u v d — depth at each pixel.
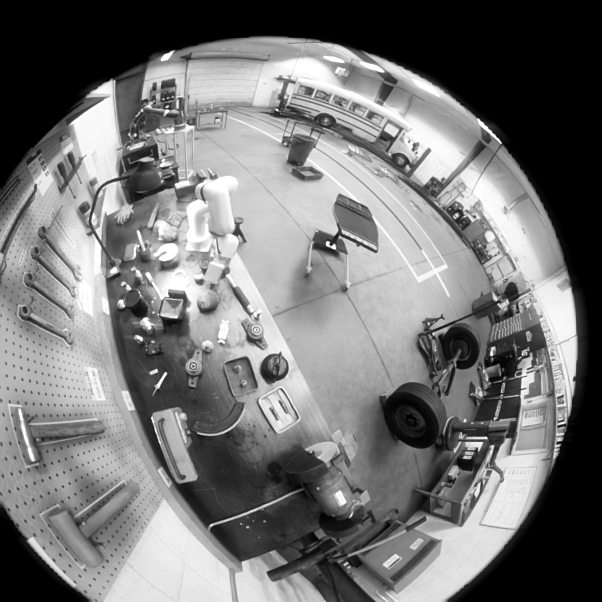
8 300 0.123
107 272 0.775
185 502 0.621
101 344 0.617
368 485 1.661
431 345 2.088
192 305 0.862
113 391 0.590
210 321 0.861
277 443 0.788
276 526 0.675
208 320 0.860
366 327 2.113
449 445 1.720
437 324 2.506
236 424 0.720
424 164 4.950
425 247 3.136
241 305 0.907
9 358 0.123
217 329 0.859
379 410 1.899
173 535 0.400
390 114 2.528
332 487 0.554
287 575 0.501
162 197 1.003
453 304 2.862
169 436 0.577
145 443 0.591
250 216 2.211
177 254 0.859
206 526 0.615
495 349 2.710
